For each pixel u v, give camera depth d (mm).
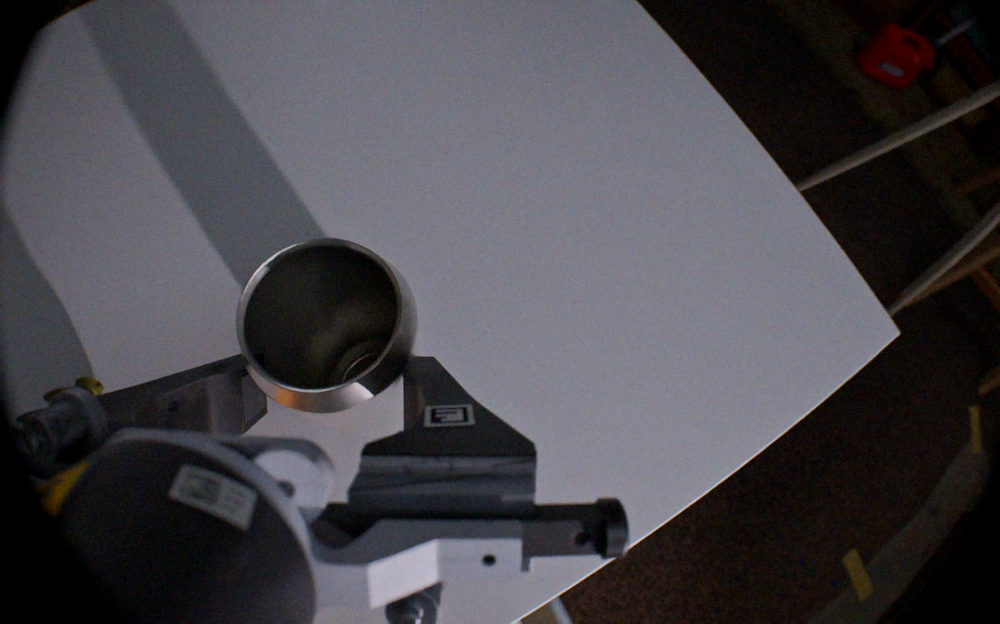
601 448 312
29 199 320
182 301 310
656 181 416
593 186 403
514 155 404
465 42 454
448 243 360
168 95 380
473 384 318
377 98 409
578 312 351
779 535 955
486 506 95
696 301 370
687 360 348
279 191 357
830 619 884
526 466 103
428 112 410
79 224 320
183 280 317
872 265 1312
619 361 340
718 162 437
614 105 447
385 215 362
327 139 383
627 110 447
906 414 1123
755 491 990
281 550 71
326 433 291
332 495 276
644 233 390
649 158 426
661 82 472
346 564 78
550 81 448
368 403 164
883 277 1301
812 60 1697
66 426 90
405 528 90
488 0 487
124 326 296
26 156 335
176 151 358
